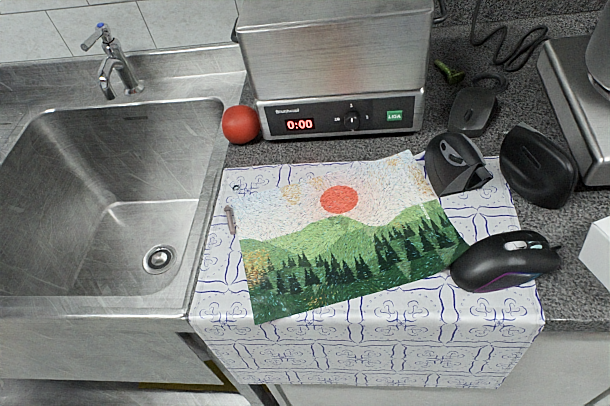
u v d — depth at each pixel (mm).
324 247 565
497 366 579
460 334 503
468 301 494
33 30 918
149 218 1149
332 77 585
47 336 719
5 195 882
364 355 579
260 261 566
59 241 1022
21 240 916
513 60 738
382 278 527
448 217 566
